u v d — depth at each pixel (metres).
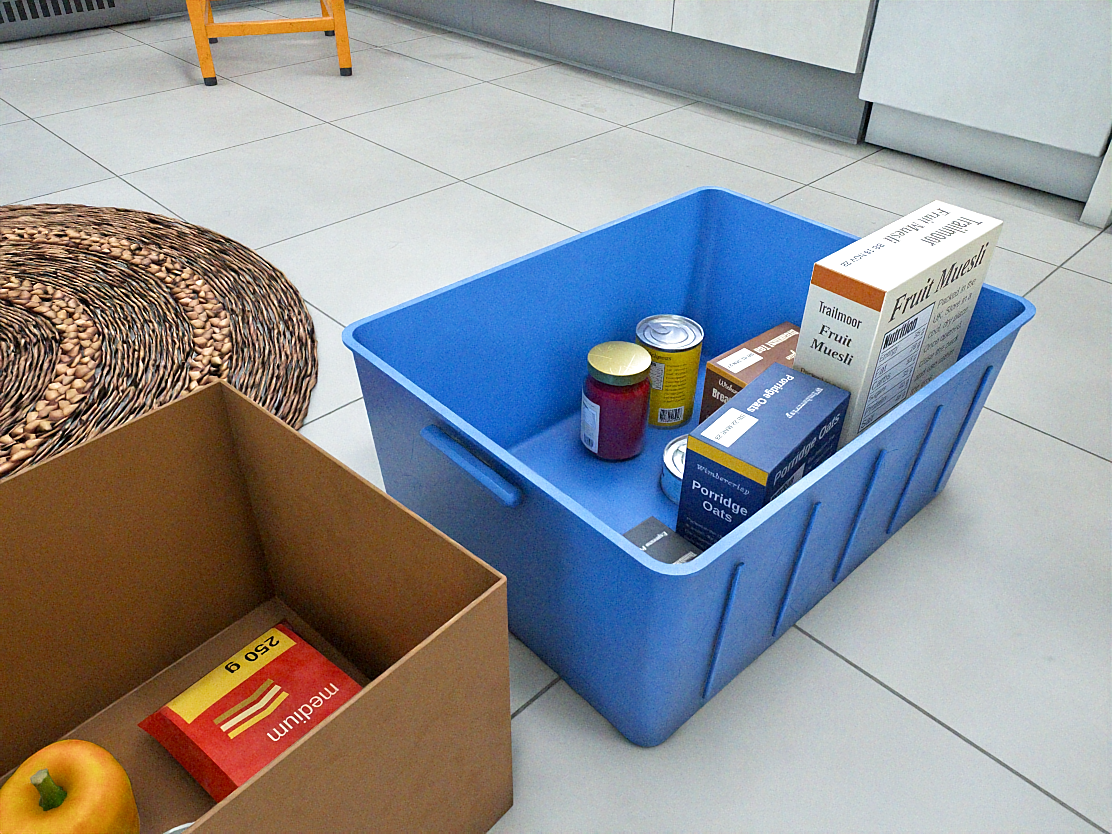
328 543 0.647
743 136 1.812
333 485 0.594
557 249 0.883
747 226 0.997
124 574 0.655
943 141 1.665
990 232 0.752
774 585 0.666
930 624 0.773
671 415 0.981
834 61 1.670
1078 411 1.035
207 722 0.625
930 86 1.569
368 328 0.761
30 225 1.415
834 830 0.621
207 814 0.380
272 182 1.588
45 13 2.406
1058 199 1.555
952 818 0.629
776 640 0.757
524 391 0.936
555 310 0.918
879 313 0.669
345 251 1.363
